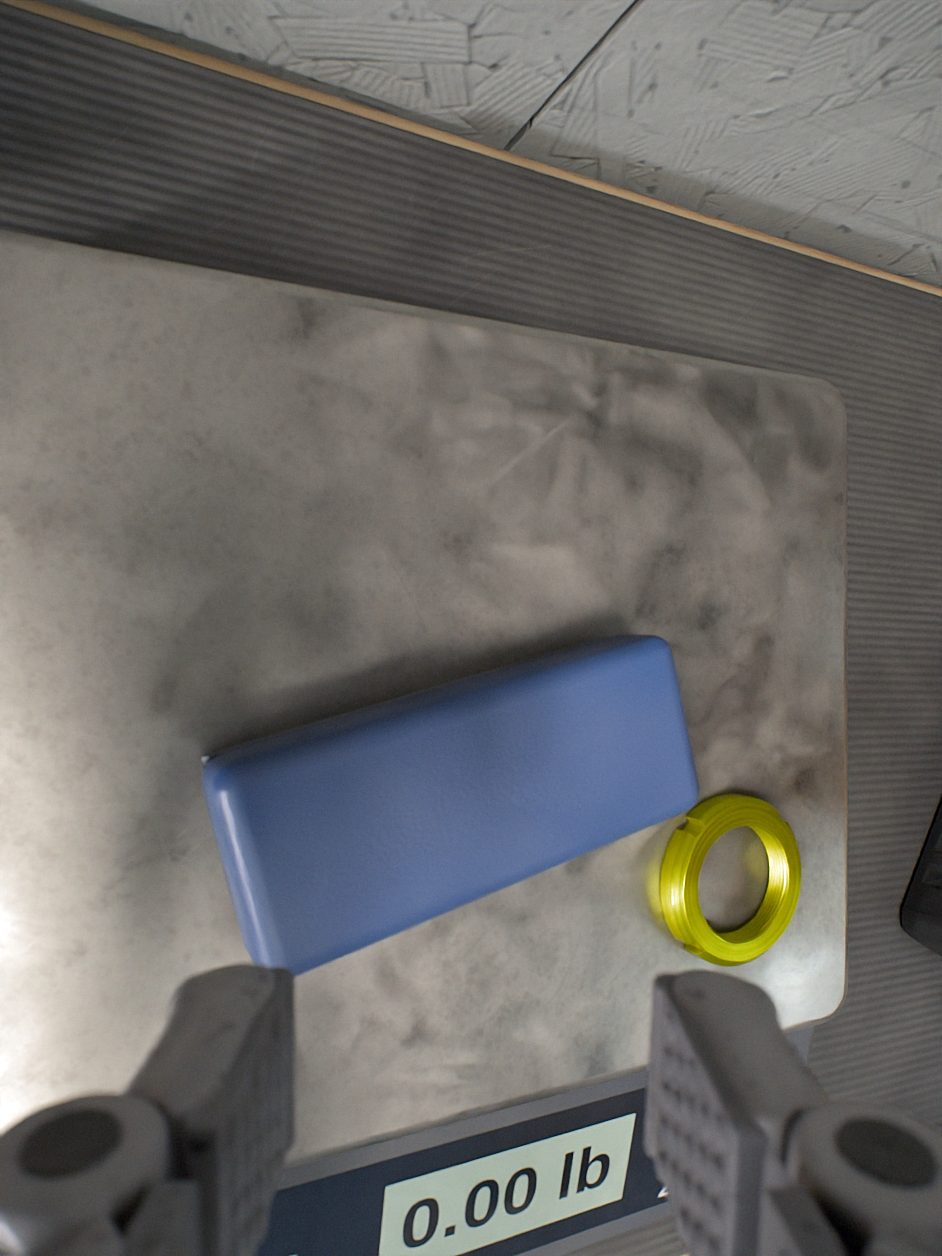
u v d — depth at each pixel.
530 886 0.243
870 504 0.375
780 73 0.265
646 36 0.250
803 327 0.358
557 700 0.209
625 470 0.257
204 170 0.253
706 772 0.270
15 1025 0.187
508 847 0.203
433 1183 0.253
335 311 0.218
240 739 0.208
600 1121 0.277
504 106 0.285
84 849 0.193
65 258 0.191
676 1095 0.091
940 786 0.395
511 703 0.204
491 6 0.241
